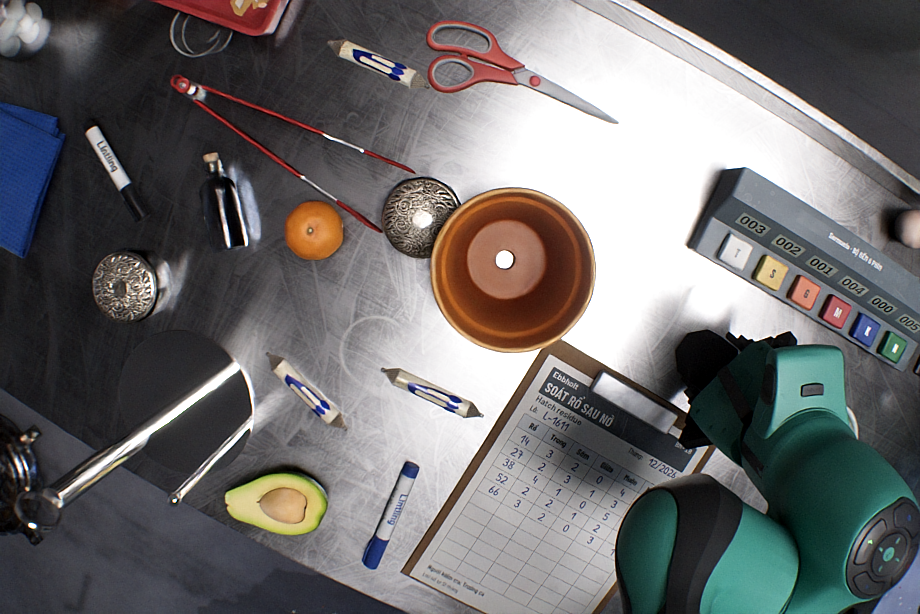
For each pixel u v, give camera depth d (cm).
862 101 75.0
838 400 52.3
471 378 77.0
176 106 73.9
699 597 40.9
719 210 70.6
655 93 73.2
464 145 74.2
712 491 45.1
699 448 77.2
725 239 71.8
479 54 72.0
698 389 71.2
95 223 75.5
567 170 74.3
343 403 77.4
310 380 77.2
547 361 76.3
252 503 75.8
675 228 74.9
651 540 44.6
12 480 165.0
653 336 76.2
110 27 72.9
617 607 80.0
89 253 75.9
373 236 75.4
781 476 49.4
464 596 79.6
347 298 76.1
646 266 75.4
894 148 82.3
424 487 78.4
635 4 66.4
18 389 78.0
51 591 178.4
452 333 76.4
